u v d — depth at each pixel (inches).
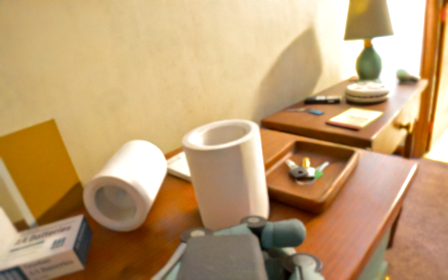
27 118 13.63
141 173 11.09
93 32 15.20
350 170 11.78
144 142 13.44
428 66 56.07
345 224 9.11
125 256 9.51
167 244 9.89
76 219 10.46
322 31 32.72
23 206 11.42
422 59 56.43
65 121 15.16
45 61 13.71
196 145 8.79
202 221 10.96
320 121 22.31
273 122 24.53
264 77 26.69
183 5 19.00
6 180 10.75
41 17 13.06
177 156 17.38
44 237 9.47
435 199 49.82
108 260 9.40
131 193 10.25
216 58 22.15
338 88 32.80
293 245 4.20
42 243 9.10
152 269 8.71
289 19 27.70
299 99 31.75
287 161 13.79
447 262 35.78
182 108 20.88
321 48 33.23
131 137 18.43
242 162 8.58
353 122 20.19
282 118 24.94
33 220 11.84
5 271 7.99
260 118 27.47
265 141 18.12
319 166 12.99
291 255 4.37
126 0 16.11
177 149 19.69
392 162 12.33
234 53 23.38
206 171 8.67
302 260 4.12
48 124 11.80
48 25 13.39
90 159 16.68
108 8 15.46
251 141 8.64
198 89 21.55
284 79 28.99
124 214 11.44
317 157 14.10
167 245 9.83
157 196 13.58
